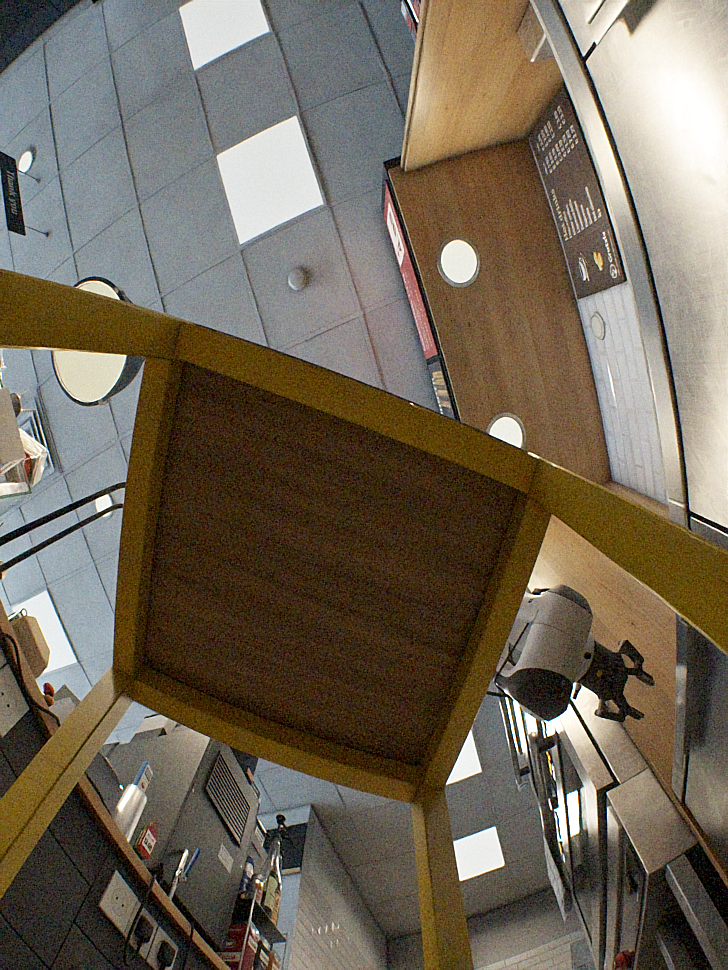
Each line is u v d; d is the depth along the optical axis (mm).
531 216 1716
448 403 1993
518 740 1917
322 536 430
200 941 730
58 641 2785
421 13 795
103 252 2262
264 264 2308
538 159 1601
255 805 1299
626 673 669
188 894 817
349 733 476
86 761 328
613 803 659
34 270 2260
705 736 474
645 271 404
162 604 446
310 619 447
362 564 435
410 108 1227
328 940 2384
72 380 1457
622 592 1185
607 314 1563
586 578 1346
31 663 612
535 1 365
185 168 2177
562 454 1924
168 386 374
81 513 2590
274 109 2117
